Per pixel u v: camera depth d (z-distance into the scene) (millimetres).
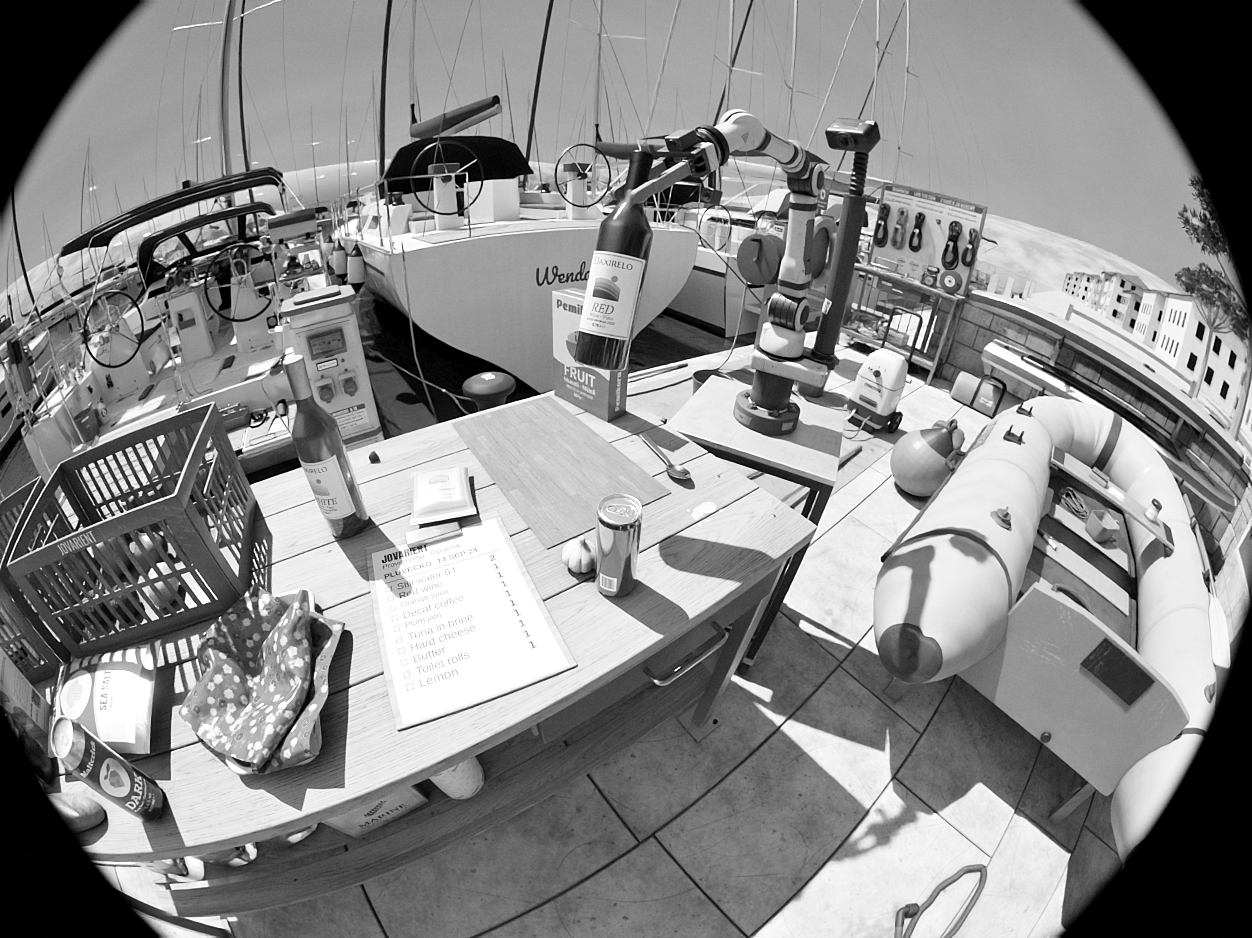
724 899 759
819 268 3717
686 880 812
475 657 499
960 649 733
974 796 862
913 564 910
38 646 251
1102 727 515
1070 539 1324
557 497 766
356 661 476
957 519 954
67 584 300
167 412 2722
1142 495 1170
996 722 1060
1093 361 2439
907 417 3016
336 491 603
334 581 577
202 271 6473
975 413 3201
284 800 311
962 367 3622
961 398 3319
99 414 2472
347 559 616
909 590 854
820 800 968
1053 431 1494
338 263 5500
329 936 546
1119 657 500
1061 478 1729
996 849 683
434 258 3559
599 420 1001
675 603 589
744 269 3012
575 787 1031
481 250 3778
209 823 252
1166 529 855
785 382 986
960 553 835
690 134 505
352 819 620
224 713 353
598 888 795
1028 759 901
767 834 903
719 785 1036
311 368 1605
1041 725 683
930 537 934
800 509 2065
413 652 494
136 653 353
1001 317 3123
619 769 1081
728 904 746
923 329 5578
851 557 1797
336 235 7718
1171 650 511
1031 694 716
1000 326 3155
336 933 562
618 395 980
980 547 820
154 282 4243
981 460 1239
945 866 700
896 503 2124
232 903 408
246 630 456
